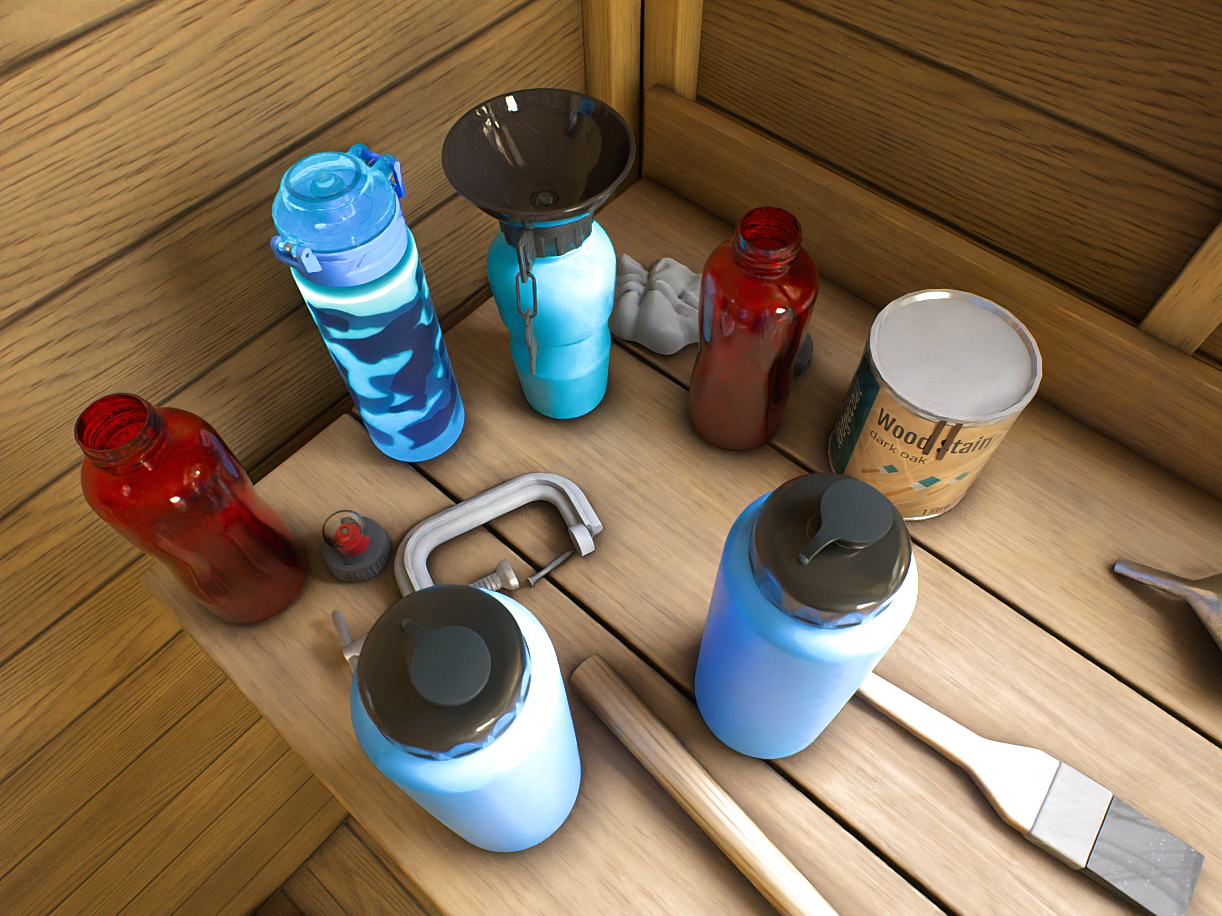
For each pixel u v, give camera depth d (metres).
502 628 0.327
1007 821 0.494
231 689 0.866
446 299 0.774
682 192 0.788
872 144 0.676
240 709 0.901
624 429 0.654
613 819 0.504
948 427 0.507
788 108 0.708
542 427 0.656
